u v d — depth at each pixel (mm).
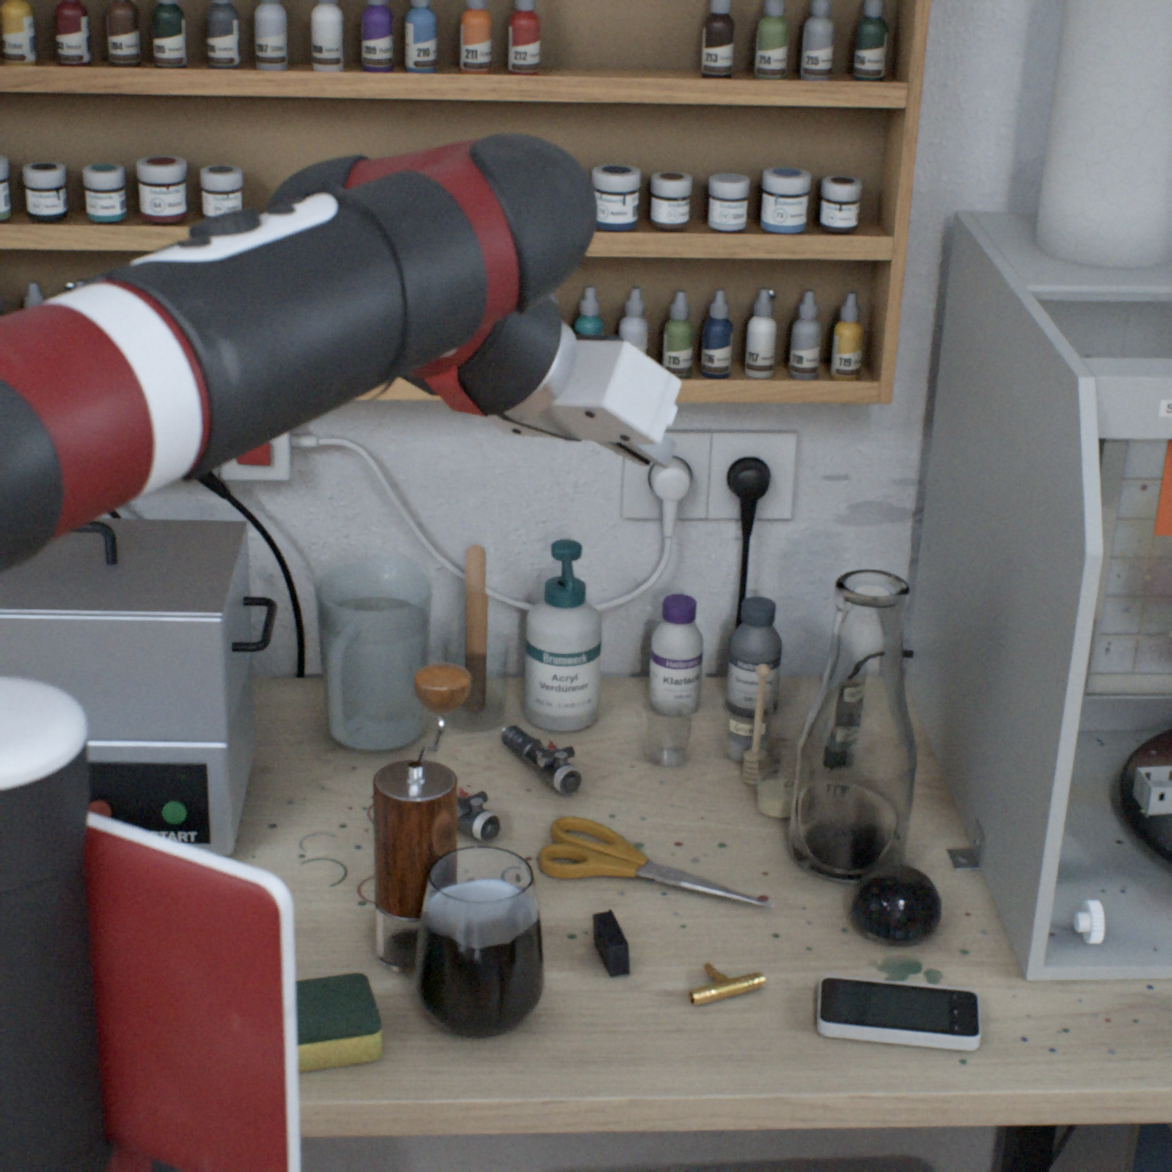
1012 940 1715
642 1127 1550
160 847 910
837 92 1819
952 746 1911
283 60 1813
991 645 1780
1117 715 1996
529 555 2068
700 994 1630
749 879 1788
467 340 1066
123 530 1801
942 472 1949
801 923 1735
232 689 1742
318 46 1806
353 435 2005
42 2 1818
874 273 1958
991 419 1781
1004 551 1740
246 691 1840
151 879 910
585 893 1762
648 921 1730
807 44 1830
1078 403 1543
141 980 933
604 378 1284
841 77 1867
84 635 1679
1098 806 1884
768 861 1813
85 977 936
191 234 976
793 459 2033
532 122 1887
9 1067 925
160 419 902
